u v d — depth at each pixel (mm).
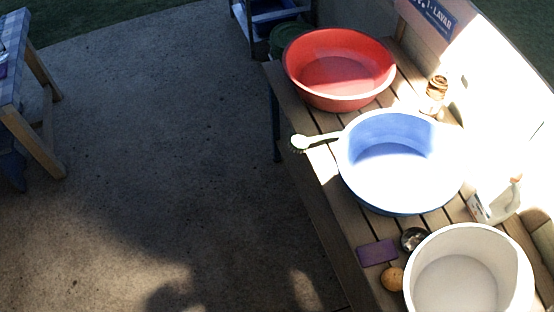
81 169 2199
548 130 960
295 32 2282
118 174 2178
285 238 1975
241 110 2386
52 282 1846
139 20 2875
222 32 2755
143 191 2121
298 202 2074
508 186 1047
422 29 1391
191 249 1951
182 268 1900
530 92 984
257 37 2542
